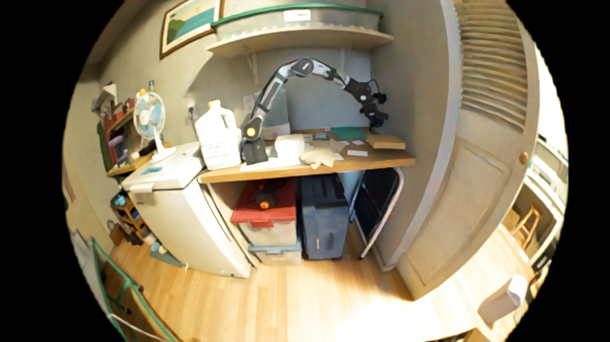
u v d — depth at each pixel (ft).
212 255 2.083
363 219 3.133
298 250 2.595
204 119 1.411
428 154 1.519
